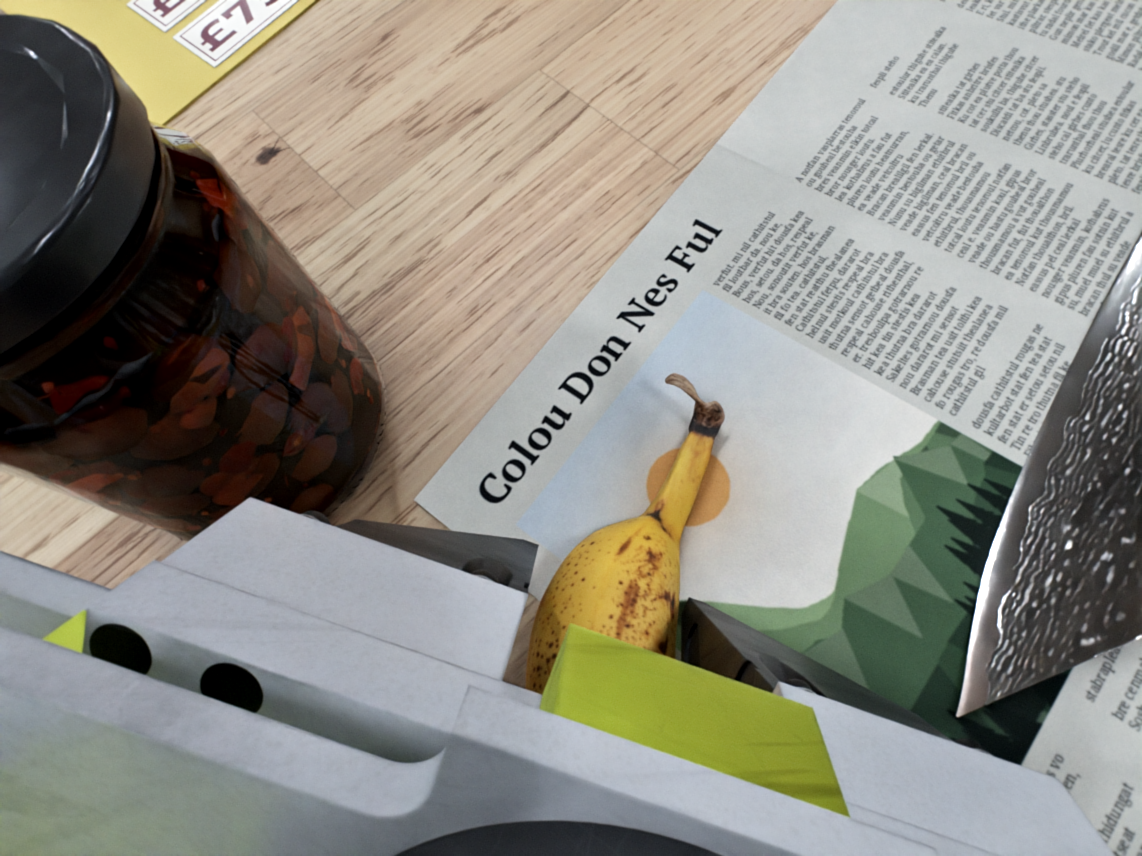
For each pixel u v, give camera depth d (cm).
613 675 7.0
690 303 20.4
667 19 25.0
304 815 6.0
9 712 6.0
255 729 6.4
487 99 24.7
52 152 10.4
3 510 20.8
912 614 16.5
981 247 19.9
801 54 23.5
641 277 20.9
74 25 29.2
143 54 27.8
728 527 17.8
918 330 19.2
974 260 19.8
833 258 20.4
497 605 9.4
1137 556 15.7
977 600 16.4
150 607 7.2
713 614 15.0
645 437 19.0
